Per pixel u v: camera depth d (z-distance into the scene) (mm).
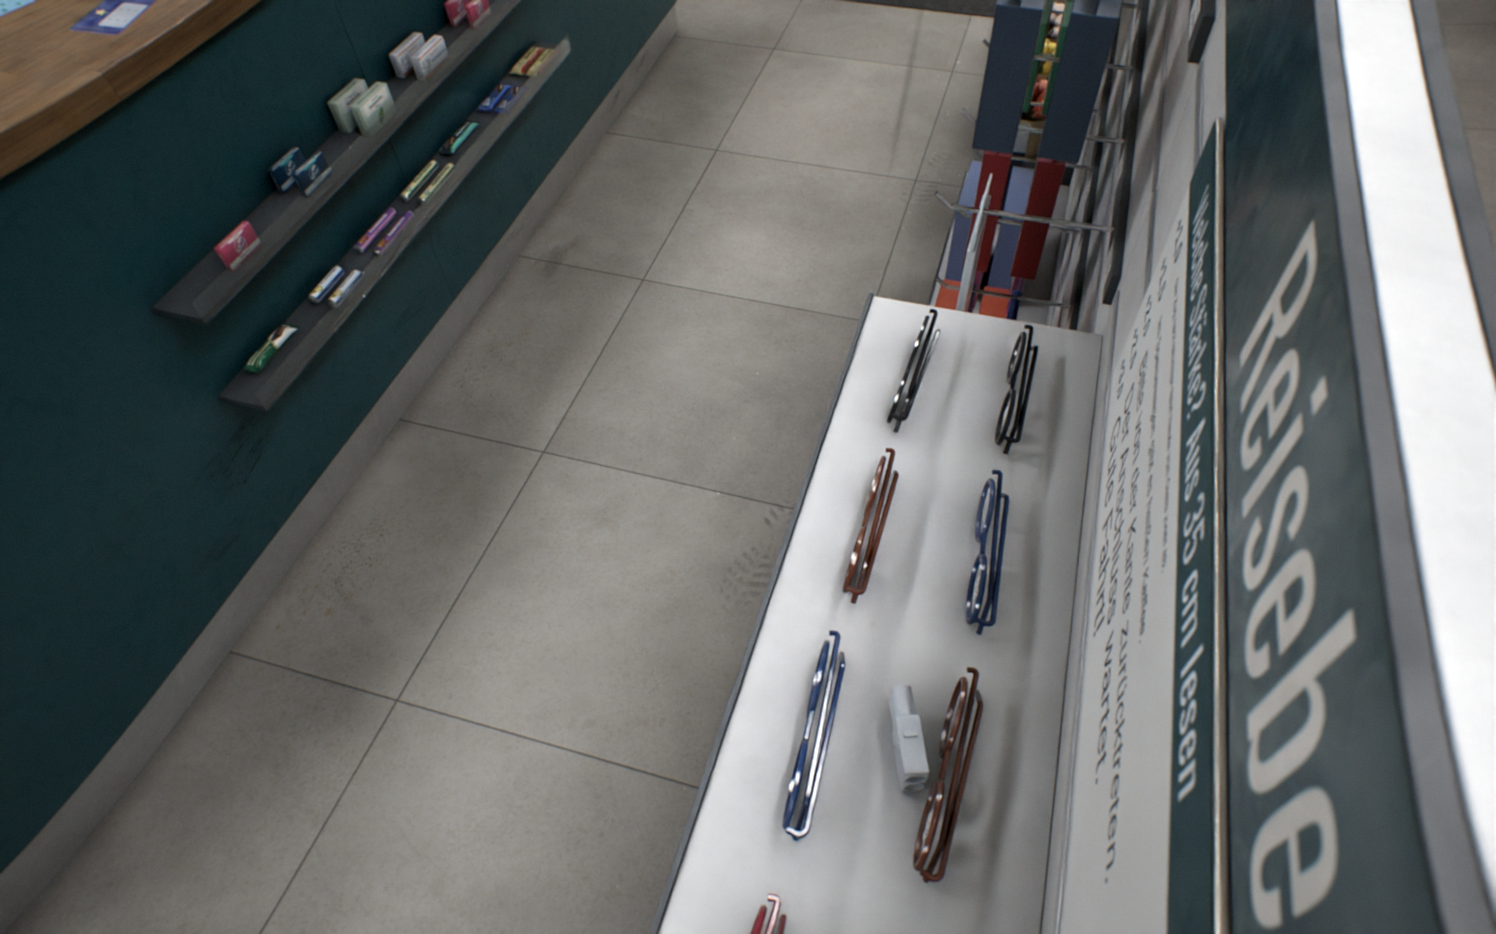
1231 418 336
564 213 2542
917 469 722
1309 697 221
